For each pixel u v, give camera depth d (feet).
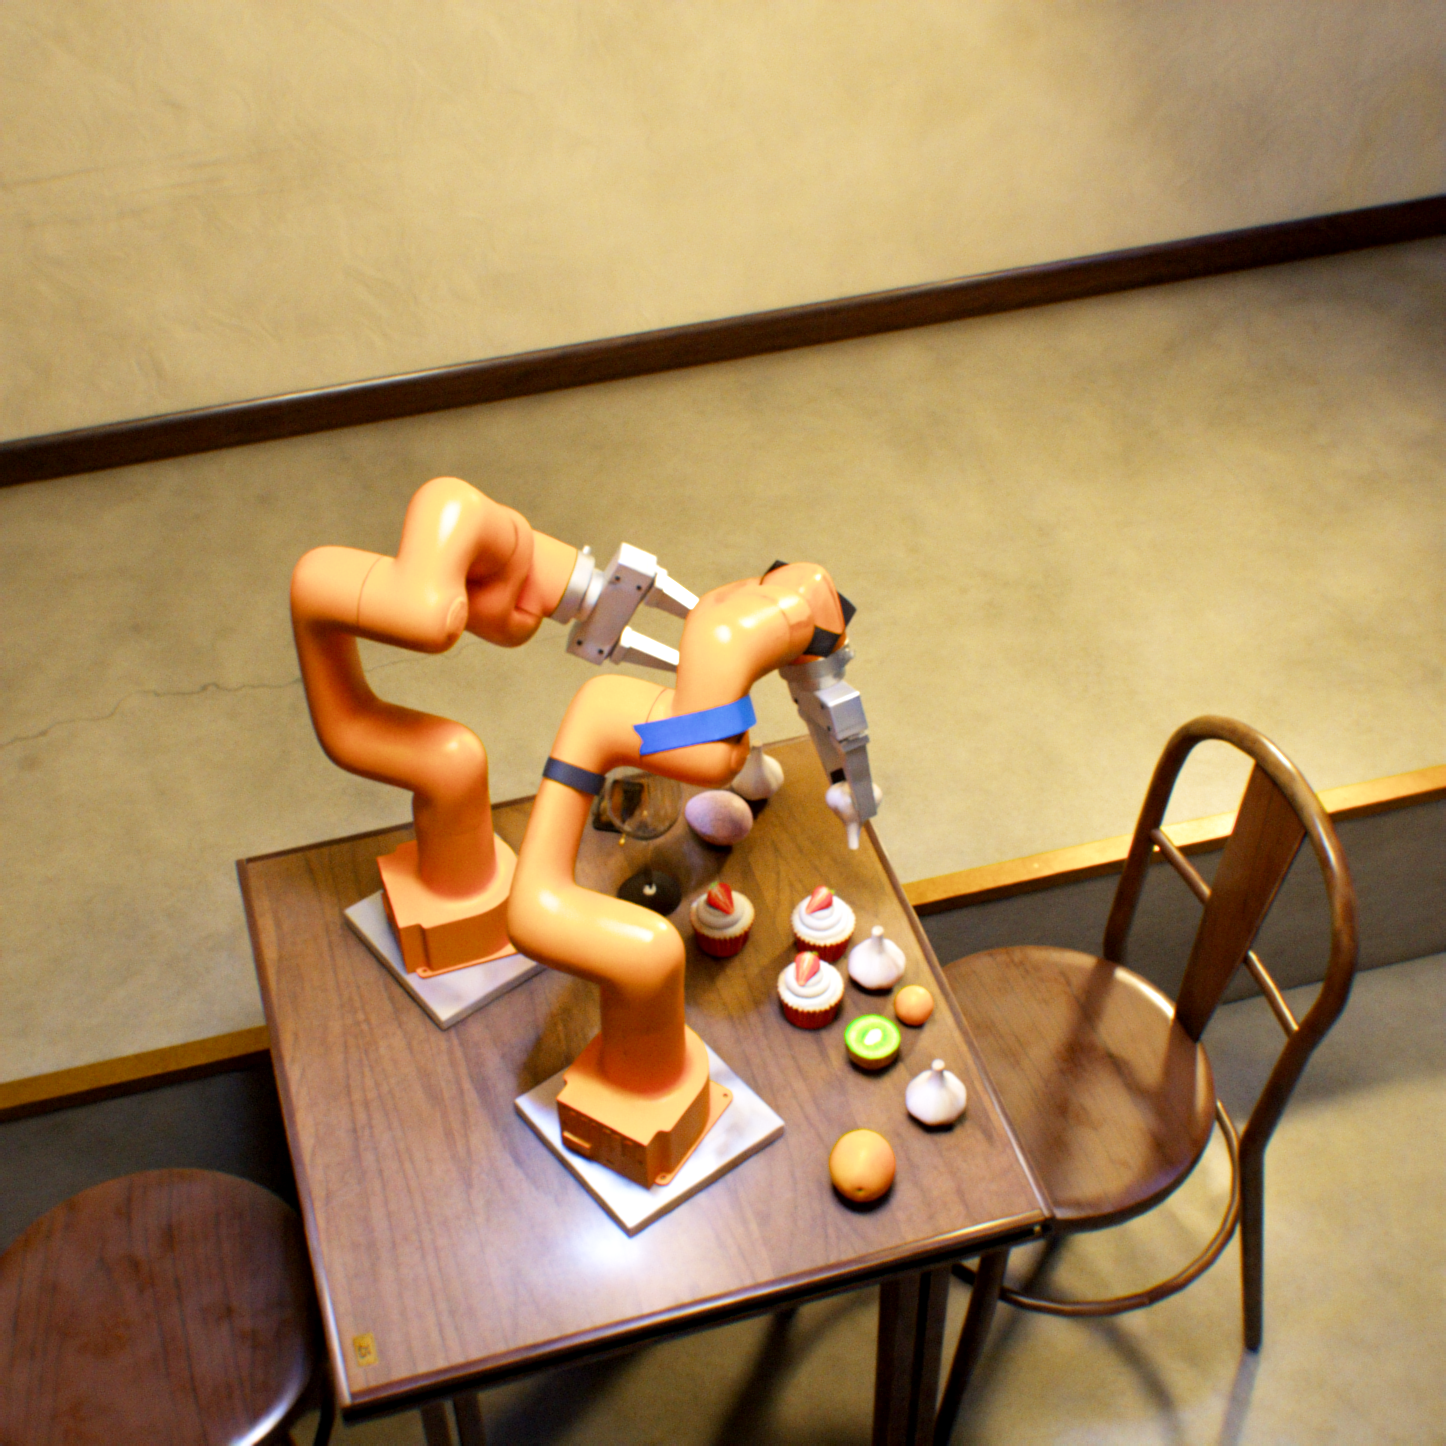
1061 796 10.281
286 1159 9.862
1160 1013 9.047
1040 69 12.034
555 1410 9.526
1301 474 11.899
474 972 7.937
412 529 6.998
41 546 11.647
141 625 11.204
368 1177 7.408
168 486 11.980
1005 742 10.531
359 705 7.501
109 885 9.991
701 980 7.969
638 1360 9.685
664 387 12.530
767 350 12.720
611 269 12.153
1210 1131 8.687
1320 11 12.259
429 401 12.344
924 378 12.551
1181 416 12.269
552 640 11.078
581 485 11.930
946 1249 7.215
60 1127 9.329
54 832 10.223
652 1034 7.023
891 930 8.117
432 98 11.216
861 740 7.566
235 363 11.923
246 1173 9.853
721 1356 9.692
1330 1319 9.771
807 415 12.329
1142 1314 9.803
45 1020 9.464
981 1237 7.227
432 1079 7.684
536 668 10.938
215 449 12.183
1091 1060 8.908
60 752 10.584
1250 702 10.693
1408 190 13.246
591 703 6.964
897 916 8.163
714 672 6.791
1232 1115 10.531
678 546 11.566
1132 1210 8.444
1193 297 13.064
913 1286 7.771
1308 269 13.248
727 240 12.226
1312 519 11.637
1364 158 13.004
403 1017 7.874
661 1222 7.269
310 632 7.149
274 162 11.219
